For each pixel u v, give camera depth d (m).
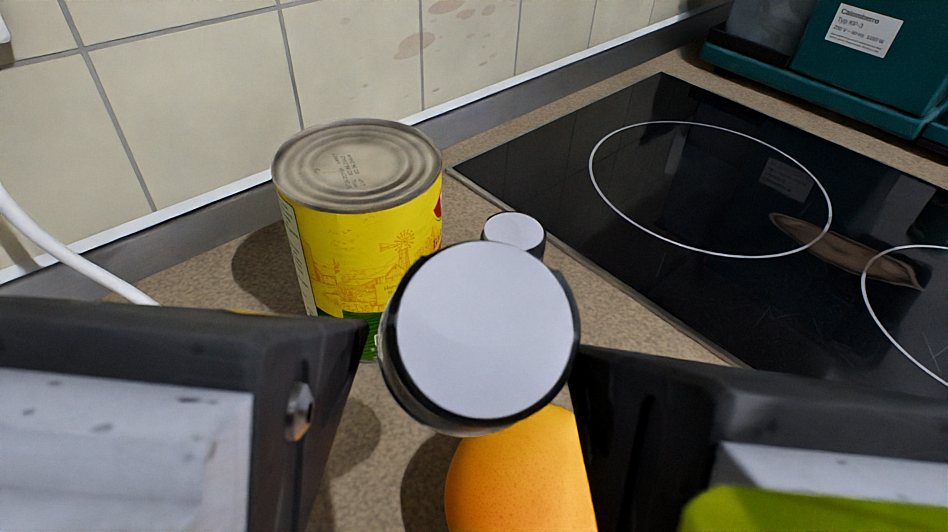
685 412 0.050
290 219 0.245
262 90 0.335
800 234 0.390
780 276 0.357
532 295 0.078
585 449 0.081
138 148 0.304
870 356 0.313
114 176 0.303
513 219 0.231
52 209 0.291
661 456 0.054
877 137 0.506
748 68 0.555
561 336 0.077
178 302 0.322
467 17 0.413
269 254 0.355
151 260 0.334
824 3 0.484
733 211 0.405
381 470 0.256
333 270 0.253
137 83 0.287
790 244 0.381
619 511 0.064
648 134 0.479
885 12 0.456
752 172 0.444
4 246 0.285
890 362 0.311
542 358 0.076
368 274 0.254
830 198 0.423
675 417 0.052
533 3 0.453
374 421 0.274
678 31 0.624
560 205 0.399
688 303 0.336
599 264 0.357
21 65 0.251
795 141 0.483
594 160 0.445
